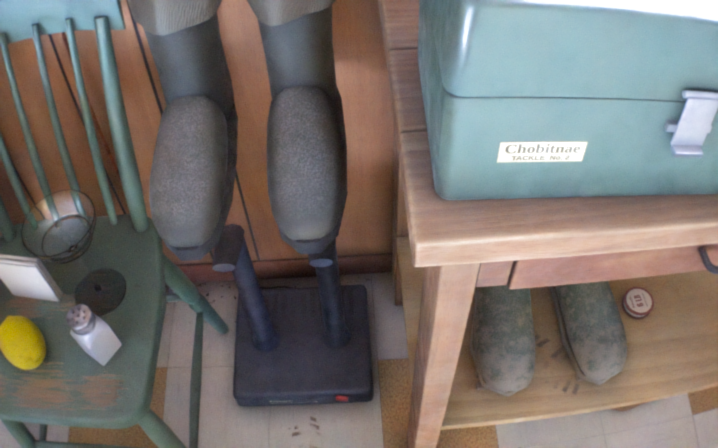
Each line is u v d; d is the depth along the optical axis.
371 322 1.382
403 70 0.636
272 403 1.231
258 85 1.019
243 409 1.257
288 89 0.738
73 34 0.797
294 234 0.700
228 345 1.352
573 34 0.394
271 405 1.241
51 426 1.216
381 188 1.240
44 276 0.858
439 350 0.719
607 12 0.381
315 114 0.726
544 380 1.006
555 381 1.003
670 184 0.507
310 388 1.212
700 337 1.033
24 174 1.140
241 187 1.215
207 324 1.386
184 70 0.710
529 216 0.512
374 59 0.991
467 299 0.631
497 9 0.382
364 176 1.210
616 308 1.002
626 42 0.396
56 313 0.893
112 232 0.992
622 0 0.385
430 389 0.811
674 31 0.387
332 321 1.194
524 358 0.961
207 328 1.380
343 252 1.402
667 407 1.209
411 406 1.042
